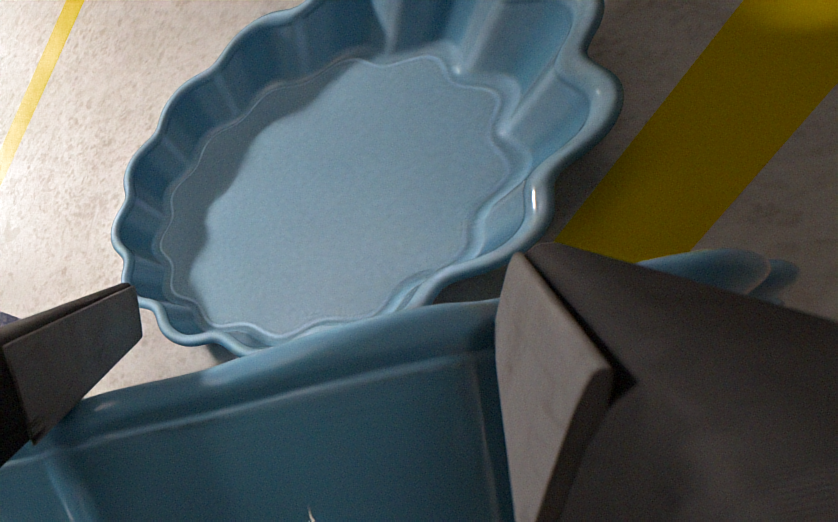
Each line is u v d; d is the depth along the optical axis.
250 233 0.285
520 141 0.200
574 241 0.188
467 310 0.060
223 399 0.075
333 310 0.244
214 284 0.297
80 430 0.082
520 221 0.176
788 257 0.153
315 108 0.269
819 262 0.148
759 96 0.162
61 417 0.079
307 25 0.254
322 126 0.265
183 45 0.358
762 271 0.059
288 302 0.261
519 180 0.199
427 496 0.063
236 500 0.078
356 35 0.253
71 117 0.444
